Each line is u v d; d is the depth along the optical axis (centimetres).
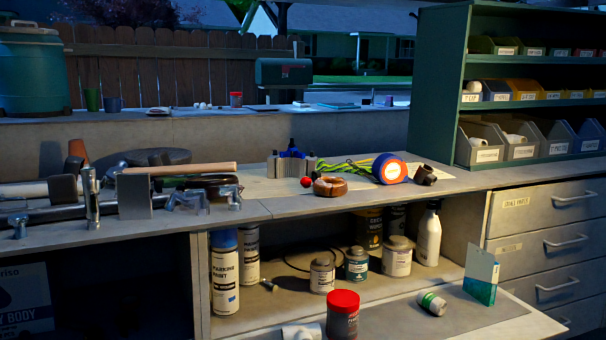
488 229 126.5
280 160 119.9
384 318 106.7
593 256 151.8
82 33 335.6
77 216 88.4
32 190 99.5
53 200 91.0
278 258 137.7
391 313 108.9
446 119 140.0
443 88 140.0
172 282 127.8
